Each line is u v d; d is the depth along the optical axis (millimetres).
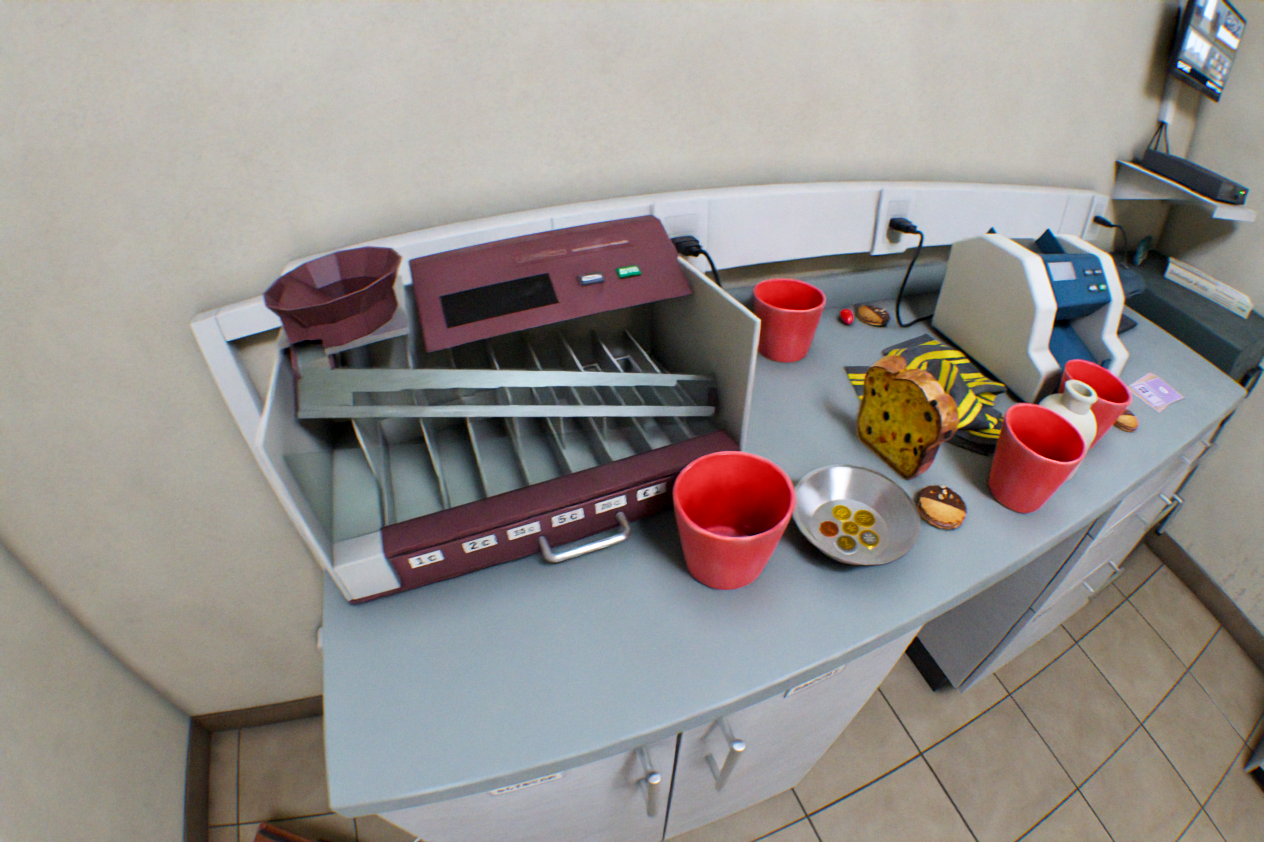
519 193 668
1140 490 726
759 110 698
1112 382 621
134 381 598
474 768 376
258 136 503
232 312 586
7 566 608
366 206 607
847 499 588
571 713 416
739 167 745
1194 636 1202
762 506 525
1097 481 592
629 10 563
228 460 731
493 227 637
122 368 580
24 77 318
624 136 666
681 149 702
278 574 898
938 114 782
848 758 1133
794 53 656
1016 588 943
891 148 799
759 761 703
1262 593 1056
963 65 733
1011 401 730
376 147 569
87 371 556
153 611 836
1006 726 1131
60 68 339
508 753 388
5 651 543
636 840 842
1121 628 1288
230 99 464
